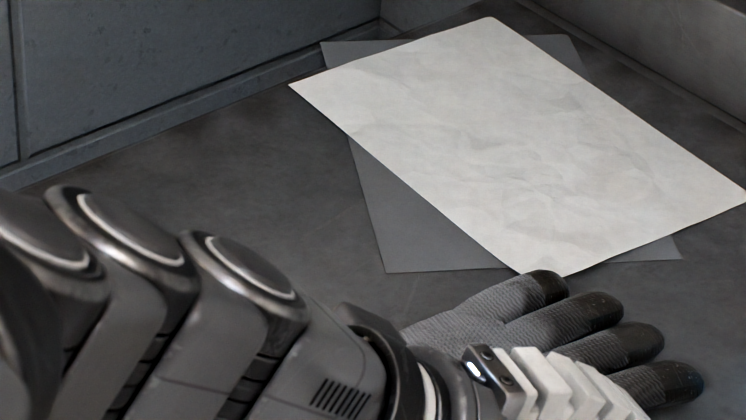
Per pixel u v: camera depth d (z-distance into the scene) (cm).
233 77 111.8
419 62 93.9
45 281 33.0
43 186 83.2
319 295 77.6
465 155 86.9
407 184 84.7
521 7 99.5
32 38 98.5
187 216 81.9
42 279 32.9
